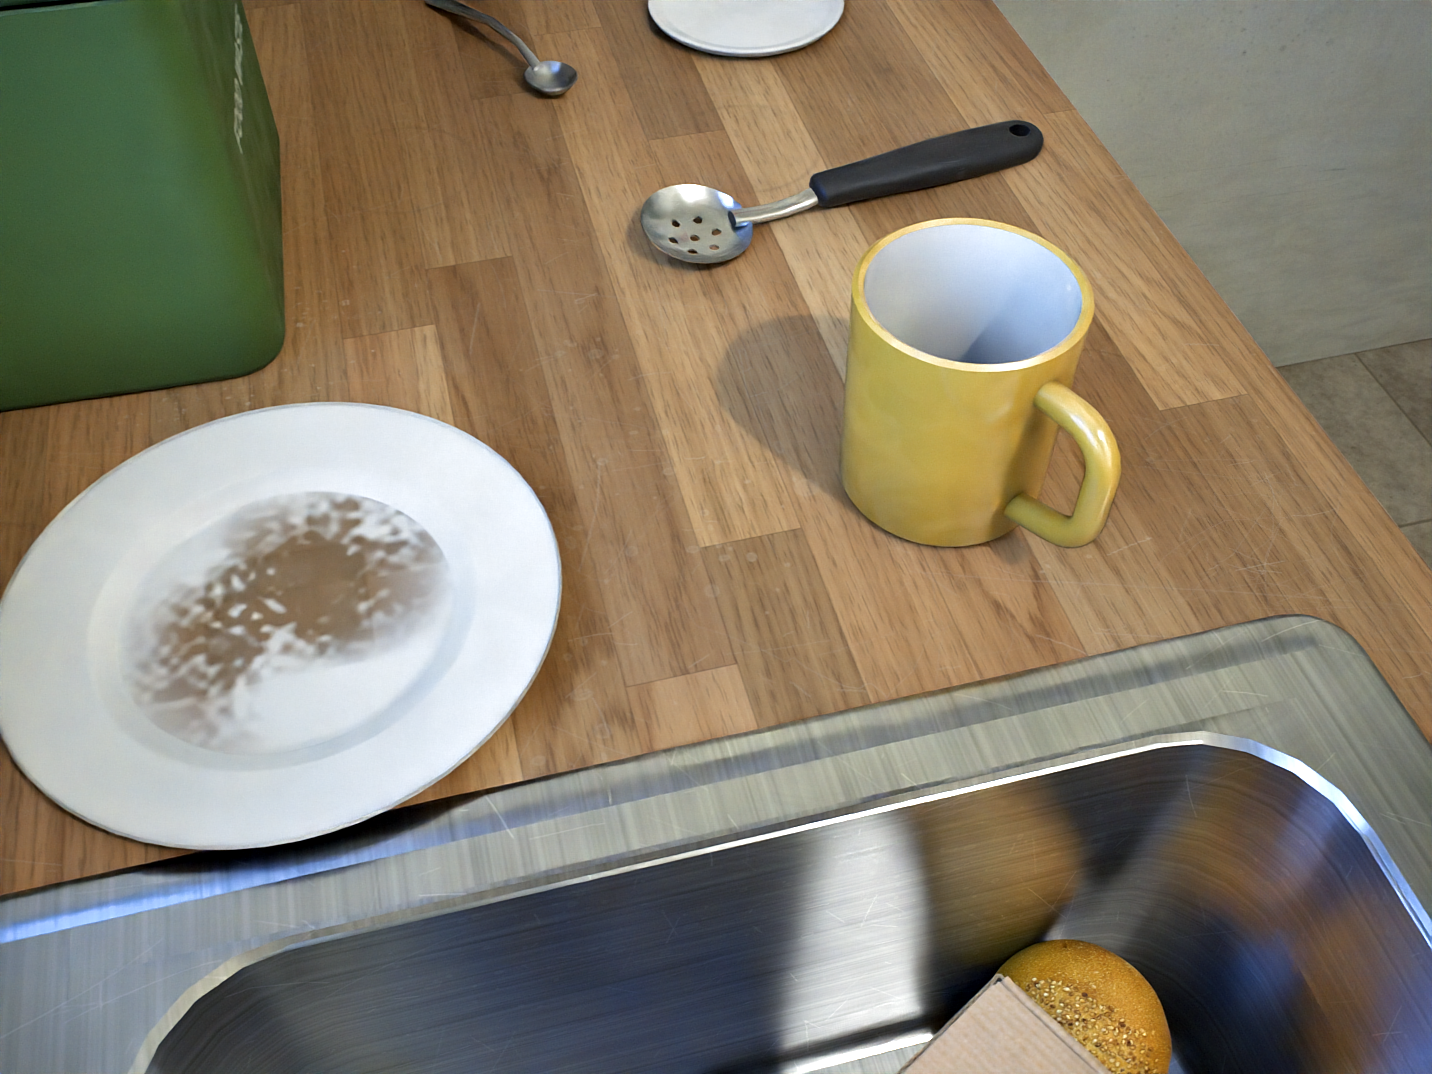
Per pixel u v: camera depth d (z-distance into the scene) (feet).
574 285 2.029
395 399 1.873
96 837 1.445
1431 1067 1.391
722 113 2.322
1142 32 4.767
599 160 2.234
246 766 1.467
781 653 1.596
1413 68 5.194
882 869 1.551
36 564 1.626
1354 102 5.246
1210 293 2.013
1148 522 1.725
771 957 1.631
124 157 1.612
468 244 2.093
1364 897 1.455
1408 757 1.488
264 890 1.397
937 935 1.700
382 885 1.400
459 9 2.479
